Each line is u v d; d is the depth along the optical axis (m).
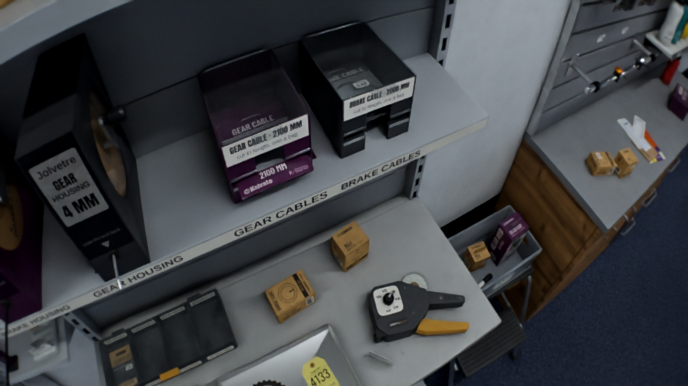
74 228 0.388
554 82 1.179
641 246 2.030
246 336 0.862
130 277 0.487
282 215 0.570
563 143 1.342
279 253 1.001
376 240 1.030
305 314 0.902
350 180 0.598
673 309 1.745
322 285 0.949
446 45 0.773
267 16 0.577
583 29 1.069
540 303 1.553
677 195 2.285
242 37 0.578
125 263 0.468
